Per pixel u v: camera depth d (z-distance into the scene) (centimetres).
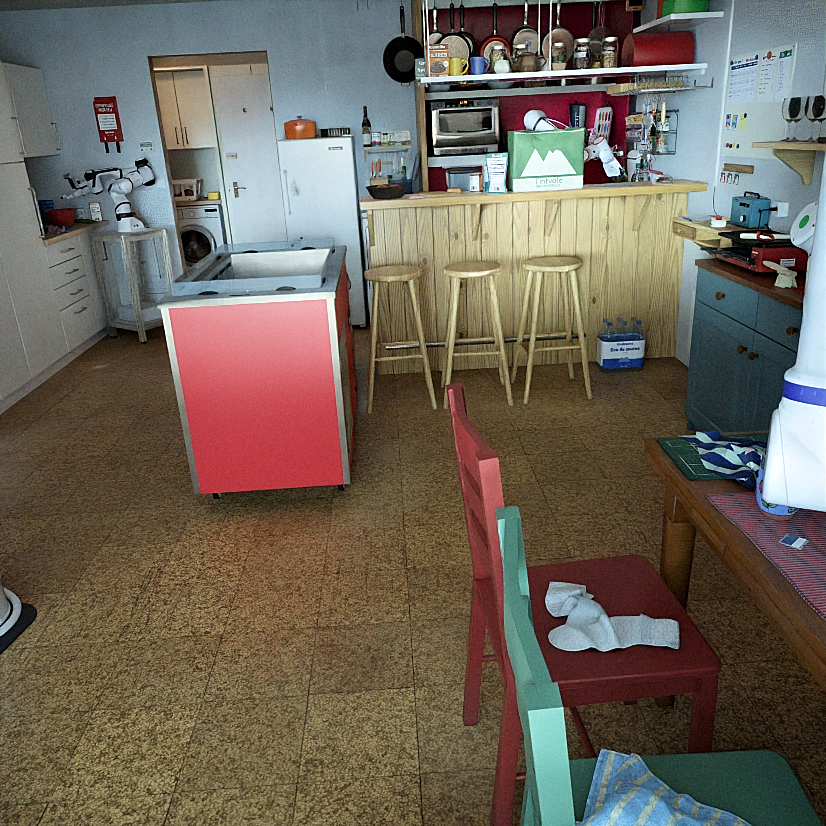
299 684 210.6
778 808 114.5
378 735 191.4
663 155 477.0
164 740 193.4
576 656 149.3
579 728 163.6
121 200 558.6
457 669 213.2
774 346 275.2
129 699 208.2
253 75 683.5
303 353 284.8
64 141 582.6
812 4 305.6
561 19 568.1
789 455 111.7
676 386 426.6
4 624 234.7
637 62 414.7
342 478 305.4
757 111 353.6
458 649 221.3
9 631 236.4
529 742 87.7
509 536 100.3
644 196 423.0
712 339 328.4
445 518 295.9
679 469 160.6
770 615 133.6
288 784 178.3
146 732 196.3
